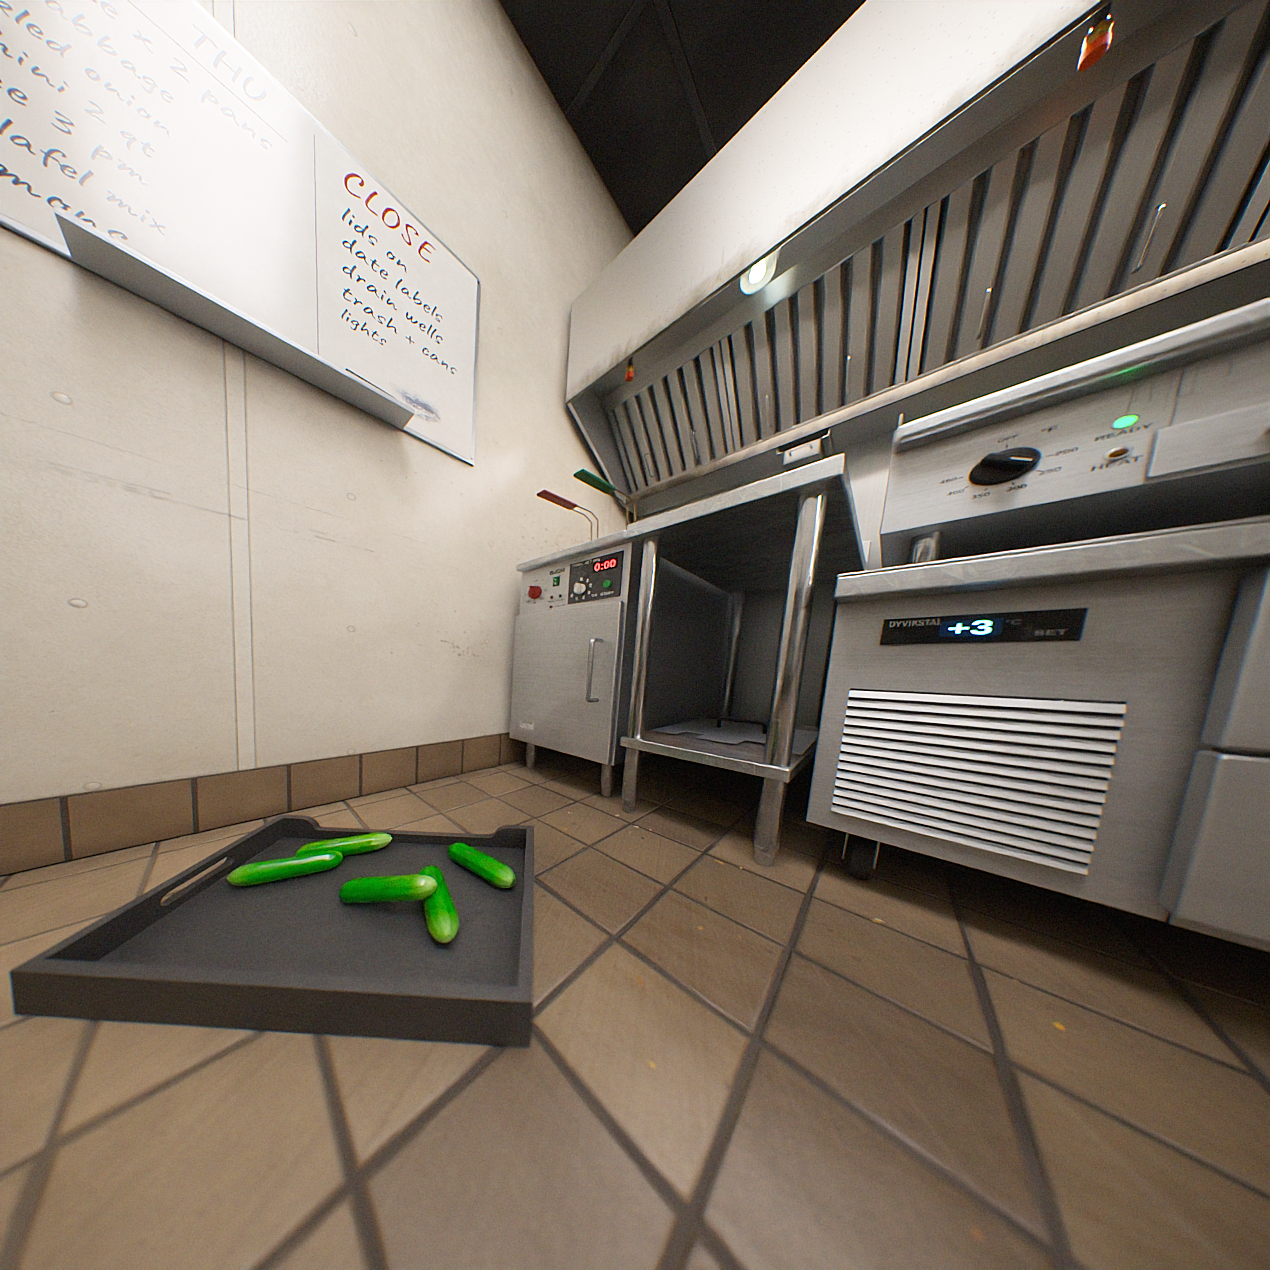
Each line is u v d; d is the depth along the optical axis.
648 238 0.930
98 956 0.370
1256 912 0.303
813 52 0.939
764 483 0.560
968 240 0.718
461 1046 0.304
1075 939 0.457
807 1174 0.233
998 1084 0.289
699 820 0.788
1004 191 0.652
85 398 0.520
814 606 1.108
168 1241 0.198
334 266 0.703
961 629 0.443
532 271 1.044
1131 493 0.387
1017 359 0.742
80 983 0.313
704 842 0.686
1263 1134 0.262
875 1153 0.245
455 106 0.838
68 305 0.501
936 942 0.443
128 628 0.575
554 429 1.178
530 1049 0.304
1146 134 0.564
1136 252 0.631
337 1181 0.223
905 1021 0.339
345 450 0.761
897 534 0.516
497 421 1.020
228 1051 0.296
